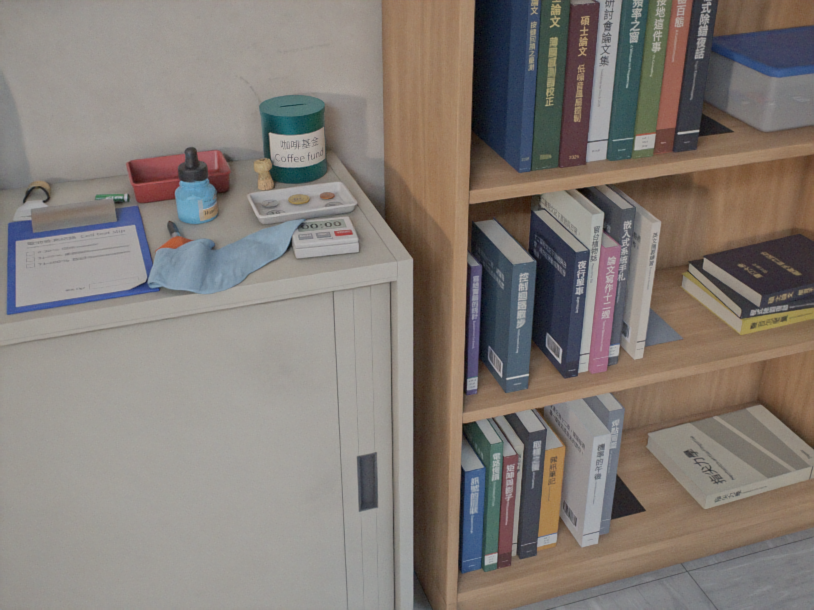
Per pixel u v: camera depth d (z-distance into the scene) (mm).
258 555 1352
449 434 1430
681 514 1752
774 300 1588
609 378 1495
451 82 1191
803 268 1650
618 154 1332
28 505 1197
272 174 1373
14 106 1310
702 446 1868
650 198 1712
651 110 1313
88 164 1378
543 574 1636
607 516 1691
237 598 1377
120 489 1229
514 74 1262
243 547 1337
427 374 1486
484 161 1333
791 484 1820
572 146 1303
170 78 1358
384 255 1187
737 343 1579
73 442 1176
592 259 1414
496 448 1510
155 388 1177
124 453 1206
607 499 1671
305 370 1234
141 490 1240
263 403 1237
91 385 1148
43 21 1272
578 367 1493
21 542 1219
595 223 1386
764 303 1582
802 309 1624
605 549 1678
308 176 1368
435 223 1335
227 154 1436
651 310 1665
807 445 1869
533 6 1195
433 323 1416
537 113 1267
